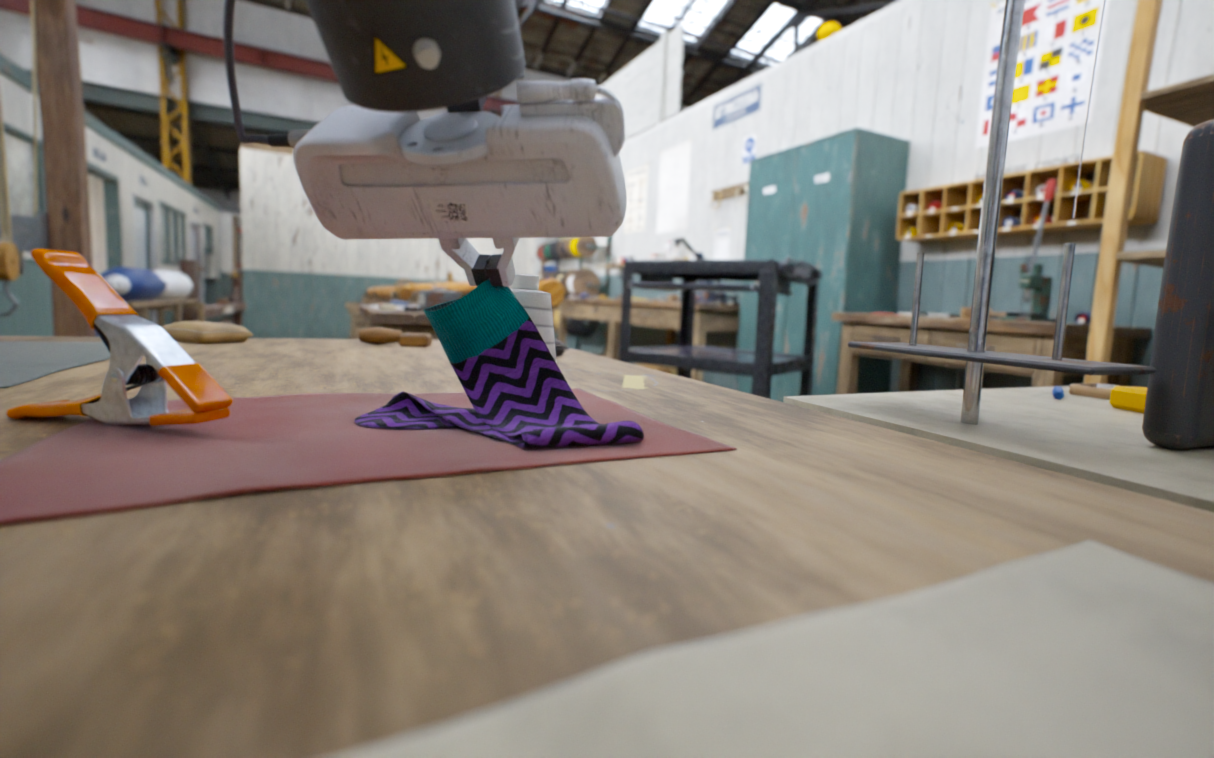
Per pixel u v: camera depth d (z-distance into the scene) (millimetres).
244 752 119
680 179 5559
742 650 158
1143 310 2390
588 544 226
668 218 5758
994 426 521
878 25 3533
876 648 161
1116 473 378
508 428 393
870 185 3222
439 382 621
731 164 4844
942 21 3165
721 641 161
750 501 285
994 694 147
